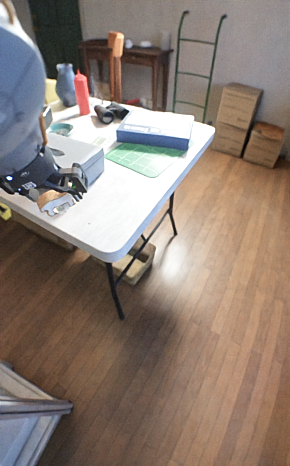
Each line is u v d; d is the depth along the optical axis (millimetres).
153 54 1857
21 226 1469
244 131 1958
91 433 762
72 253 1345
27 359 933
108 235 523
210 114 2340
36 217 560
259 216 1621
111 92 1752
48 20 2387
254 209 1669
